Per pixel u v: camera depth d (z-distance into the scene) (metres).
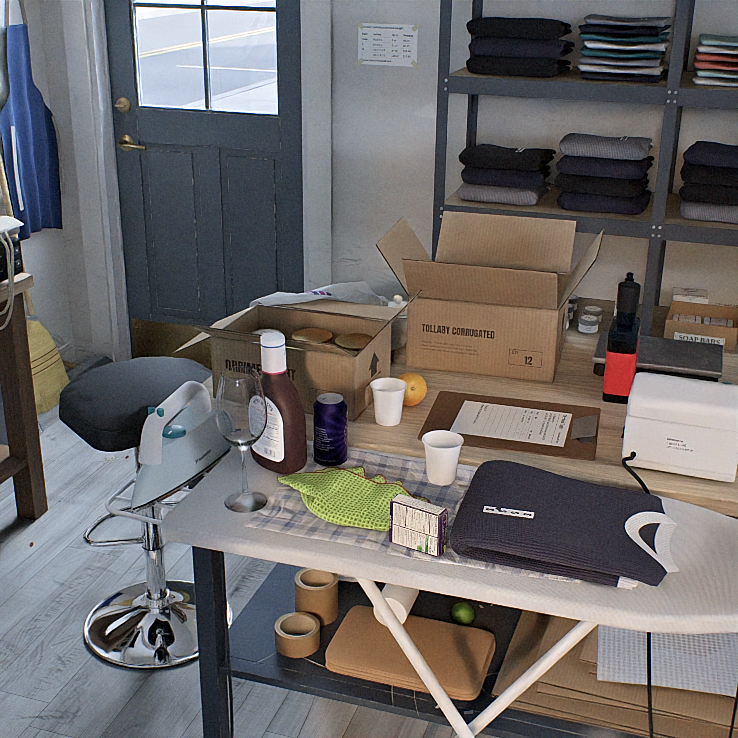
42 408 4.175
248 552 1.633
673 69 3.067
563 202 3.347
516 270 2.058
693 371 2.170
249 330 2.226
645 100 3.123
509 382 2.211
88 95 4.164
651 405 1.807
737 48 3.150
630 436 1.838
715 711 2.128
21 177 4.079
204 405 1.914
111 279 4.458
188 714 2.591
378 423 2.018
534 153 3.380
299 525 1.670
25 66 4.044
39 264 4.325
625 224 3.270
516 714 2.161
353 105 3.866
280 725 2.559
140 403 2.512
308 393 2.037
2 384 3.267
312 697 2.653
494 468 1.736
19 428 3.309
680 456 1.820
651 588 1.523
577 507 1.657
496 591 1.521
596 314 3.565
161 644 2.807
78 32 4.081
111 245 4.402
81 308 4.559
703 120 3.515
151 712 2.596
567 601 1.495
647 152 3.242
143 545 2.811
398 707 2.178
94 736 2.517
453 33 3.664
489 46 3.241
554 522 1.602
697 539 1.648
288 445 1.791
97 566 3.186
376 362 2.099
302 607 2.420
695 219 3.248
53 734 2.522
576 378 2.235
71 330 4.609
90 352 4.610
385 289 4.088
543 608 1.505
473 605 2.508
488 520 1.585
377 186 3.948
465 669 2.242
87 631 2.875
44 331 4.160
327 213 4.030
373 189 3.957
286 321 2.237
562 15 3.534
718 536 1.657
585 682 2.206
